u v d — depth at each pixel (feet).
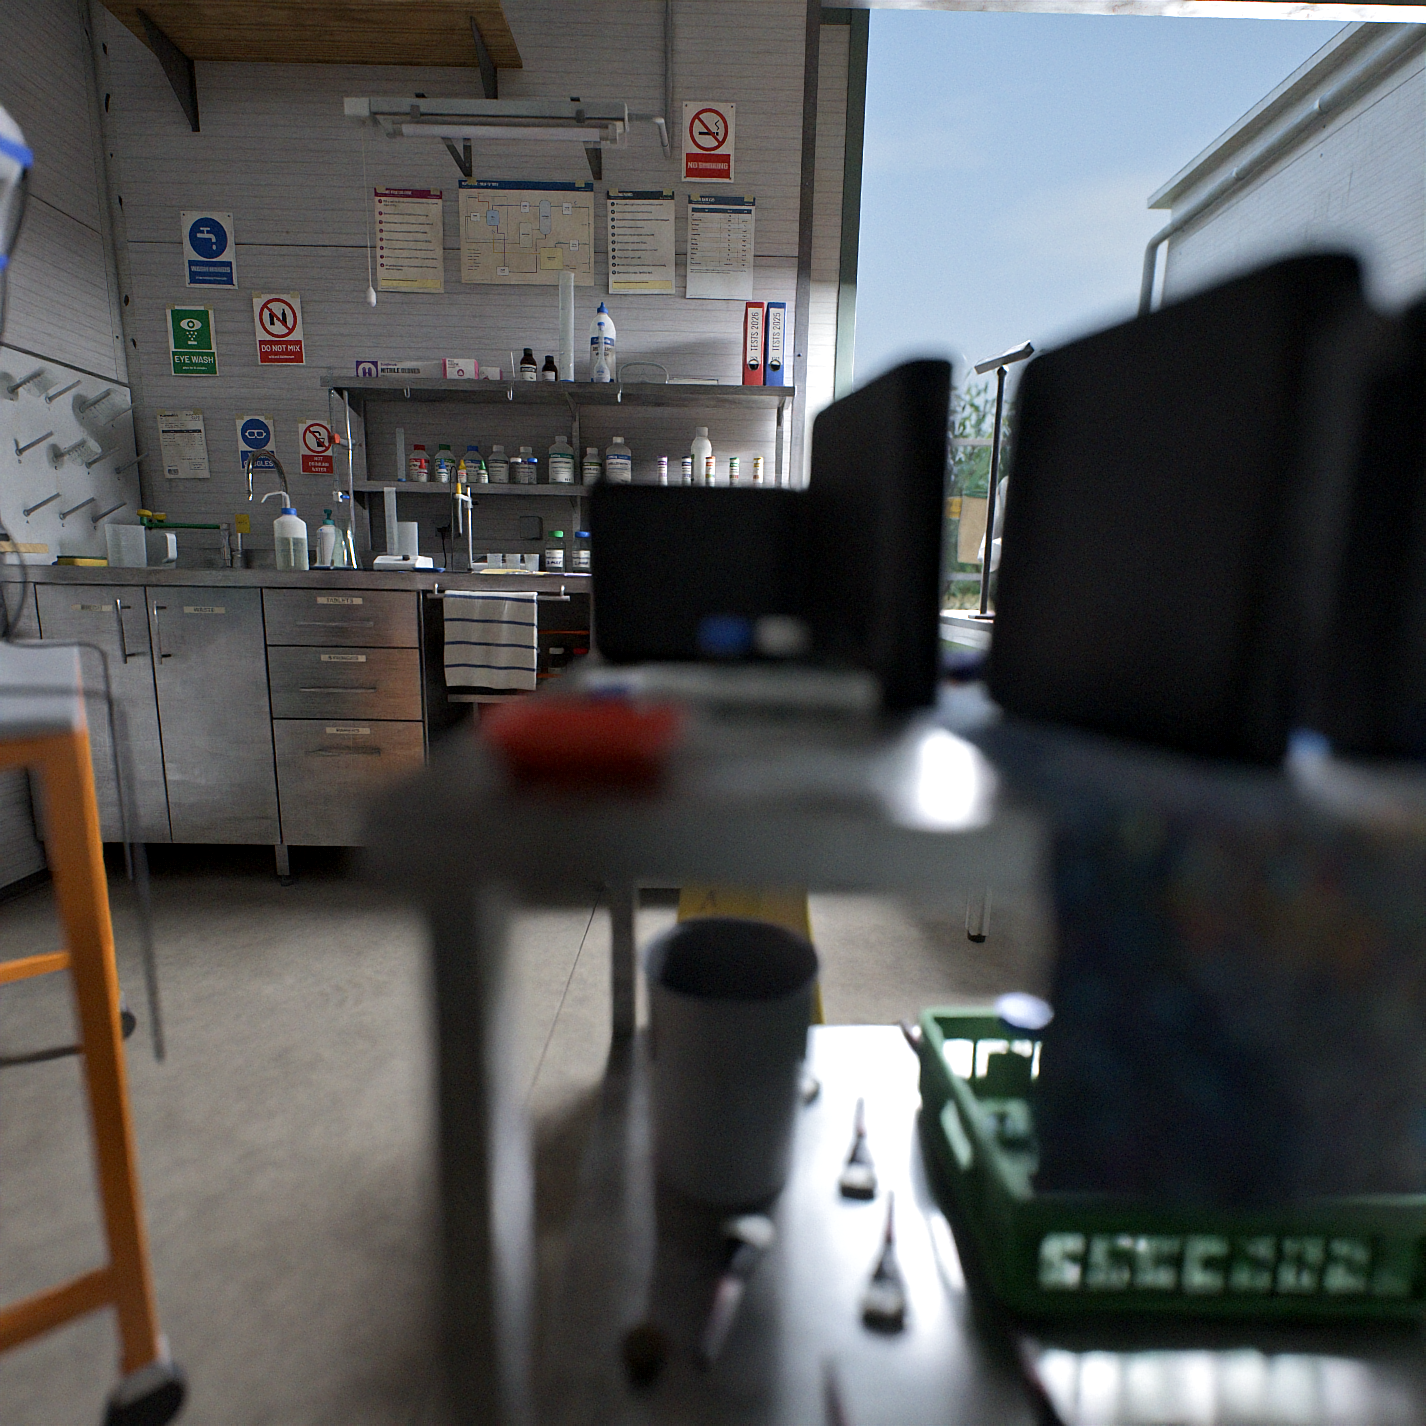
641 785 1.126
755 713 1.684
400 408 8.022
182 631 6.596
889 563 1.767
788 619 2.715
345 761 6.796
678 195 7.688
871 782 1.163
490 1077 1.148
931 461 1.698
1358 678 1.296
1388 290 9.996
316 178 7.649
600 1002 5.247
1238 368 1.188
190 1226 3.391
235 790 6.837
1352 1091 1.071
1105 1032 1.058
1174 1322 2.186
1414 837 1.020
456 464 8.120
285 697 6.697
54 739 2.129
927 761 1.315
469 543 7.490
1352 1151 1.087
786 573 2.682
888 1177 2.700
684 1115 2.514
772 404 7.780
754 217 7.708
